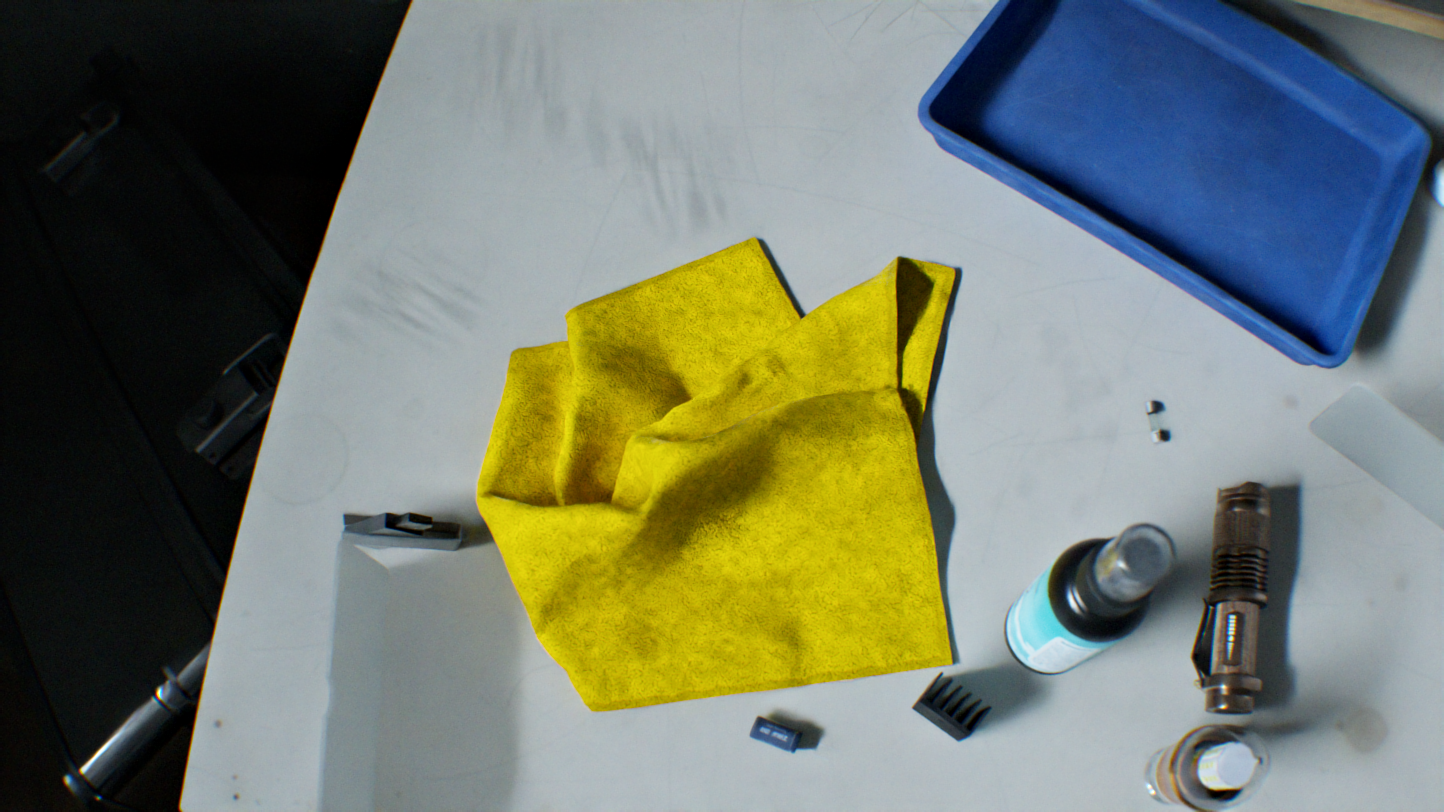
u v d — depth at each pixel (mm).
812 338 520
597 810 465
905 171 563
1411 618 468
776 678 476
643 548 477
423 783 472
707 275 545
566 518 463
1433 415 502
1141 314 530
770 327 534
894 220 554
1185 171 551
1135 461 505
